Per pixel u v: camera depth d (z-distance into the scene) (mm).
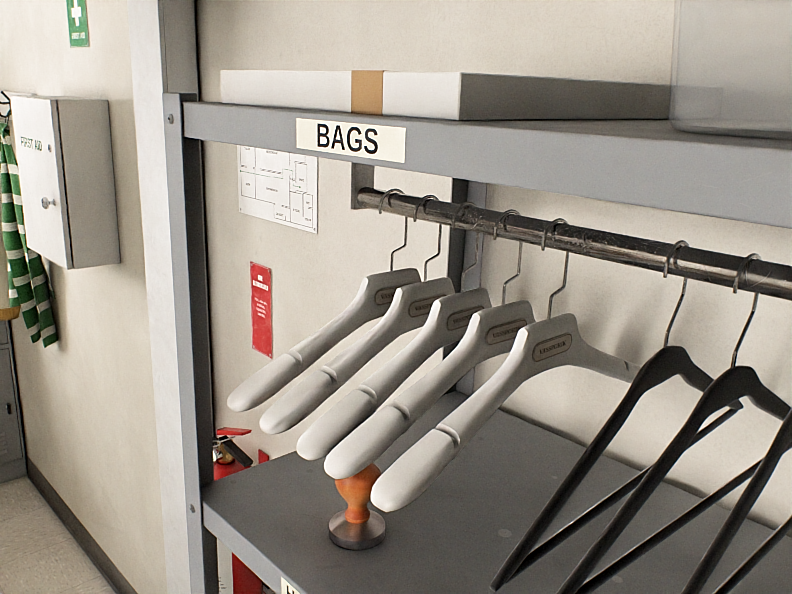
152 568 2306
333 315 1330
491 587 469
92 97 2021
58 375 2734
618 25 819
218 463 1610
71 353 2565
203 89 1549
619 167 344
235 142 604
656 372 573
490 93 465
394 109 491
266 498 788
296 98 572
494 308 692
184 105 660
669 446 502
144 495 2248
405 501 554
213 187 1588
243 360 1618
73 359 2560
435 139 431
